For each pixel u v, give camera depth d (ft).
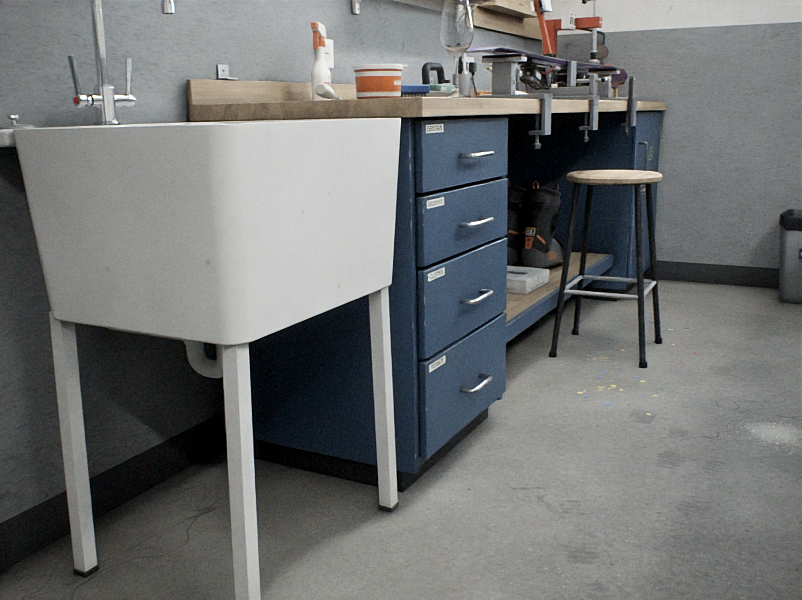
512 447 6.929
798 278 11.563
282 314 4.339
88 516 5.044
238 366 4.132
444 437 6.273
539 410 7.768
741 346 9.671
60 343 4.766
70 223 4.383
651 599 4.716
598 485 6.185
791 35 11.827
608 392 8.214
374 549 5.349
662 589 4.812
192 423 6.662
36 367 5.253
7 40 4.838
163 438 6.373
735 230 12.809
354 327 5.985
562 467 6.516
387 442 5.699
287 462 6.640
